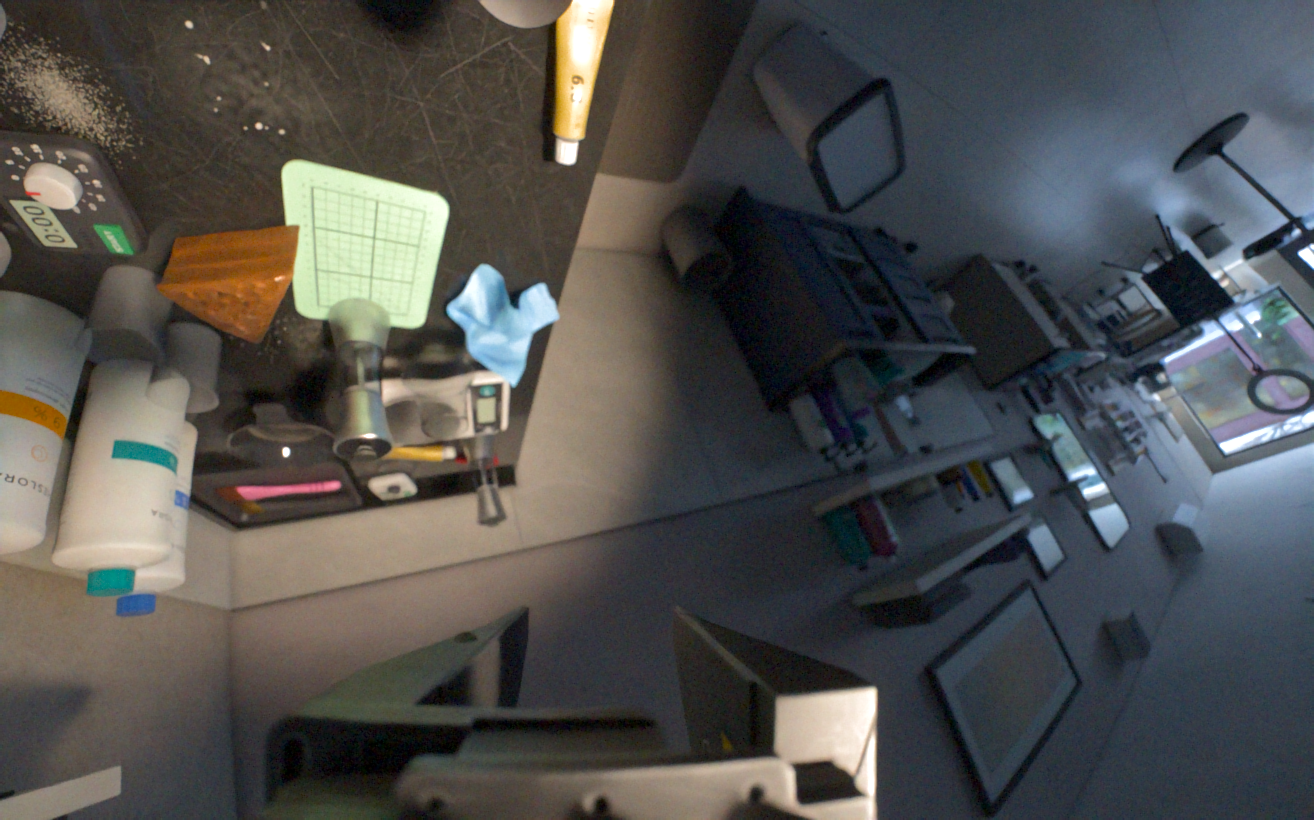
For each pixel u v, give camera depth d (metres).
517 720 0.058
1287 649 1.406
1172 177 2.090
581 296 1.379
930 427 1.899
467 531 0.916
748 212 1.411
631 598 1.003
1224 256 3.796
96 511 0.298
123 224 0.245
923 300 1.651
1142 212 2.393
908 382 1.665
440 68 0.256
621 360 1.318
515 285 0.470
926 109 1.314
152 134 0.222
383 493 0.807
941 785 1.083
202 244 0.285
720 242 1.423
